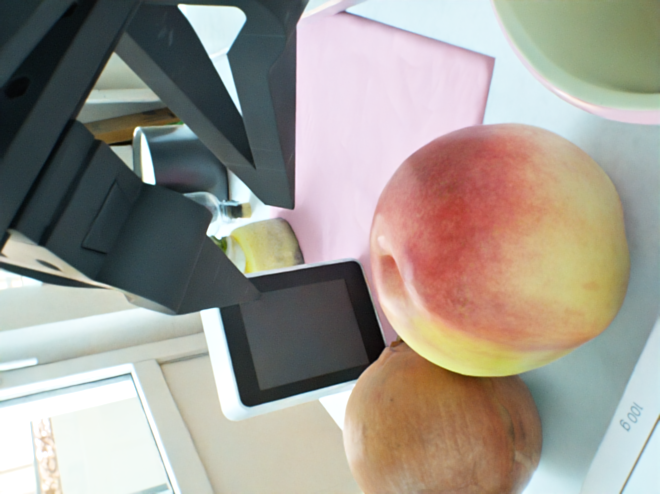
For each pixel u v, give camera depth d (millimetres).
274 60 138
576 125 215
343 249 383
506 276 165
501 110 246
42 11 73
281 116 158
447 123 277
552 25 119
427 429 212
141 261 105
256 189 187
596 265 170
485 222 166
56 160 93
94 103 3539
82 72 95
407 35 295
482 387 218
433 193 176
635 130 196
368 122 336
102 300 1907
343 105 359
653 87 109
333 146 376
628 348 209
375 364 245
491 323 169
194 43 162
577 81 105
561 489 245
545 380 245
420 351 203
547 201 167
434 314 177
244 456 1504
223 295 150
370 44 325
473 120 261
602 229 172
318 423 1628
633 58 123
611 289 175
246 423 1613
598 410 224
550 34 117
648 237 197
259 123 159
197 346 1880
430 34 280
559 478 246
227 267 148
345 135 361
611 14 130
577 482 237
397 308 198
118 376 1776
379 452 220
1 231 87
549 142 181
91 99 3235
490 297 167
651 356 162
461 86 265
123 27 105
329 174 386
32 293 1924
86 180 97
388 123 319
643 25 133
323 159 391
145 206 107
